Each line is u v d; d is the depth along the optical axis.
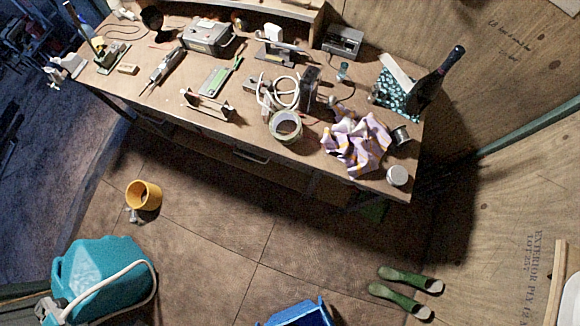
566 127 0.599
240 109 0.774
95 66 0.864
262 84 0.753
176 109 0.775
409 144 0.742
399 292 1.340
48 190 1.544
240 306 1.342
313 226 1.517
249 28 0.909
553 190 0.613
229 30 0.825
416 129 0.761
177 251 1.442
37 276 1.284
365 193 1.588
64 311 0.613
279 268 1.427
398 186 0.695
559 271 0.322
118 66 0.821
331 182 1.415
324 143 0.686
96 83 0.828
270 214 1.539
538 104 0.683
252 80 0.764
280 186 1.601
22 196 1.510
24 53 1.580
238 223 1.516
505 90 0.733
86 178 1.588
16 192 1.519
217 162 1.650
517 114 0.797
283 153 0.725
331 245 1.478
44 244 1.384
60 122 1.776
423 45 0.764
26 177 1.575
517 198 0.806
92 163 1.632
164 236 1.471
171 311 1.305
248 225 1.513
